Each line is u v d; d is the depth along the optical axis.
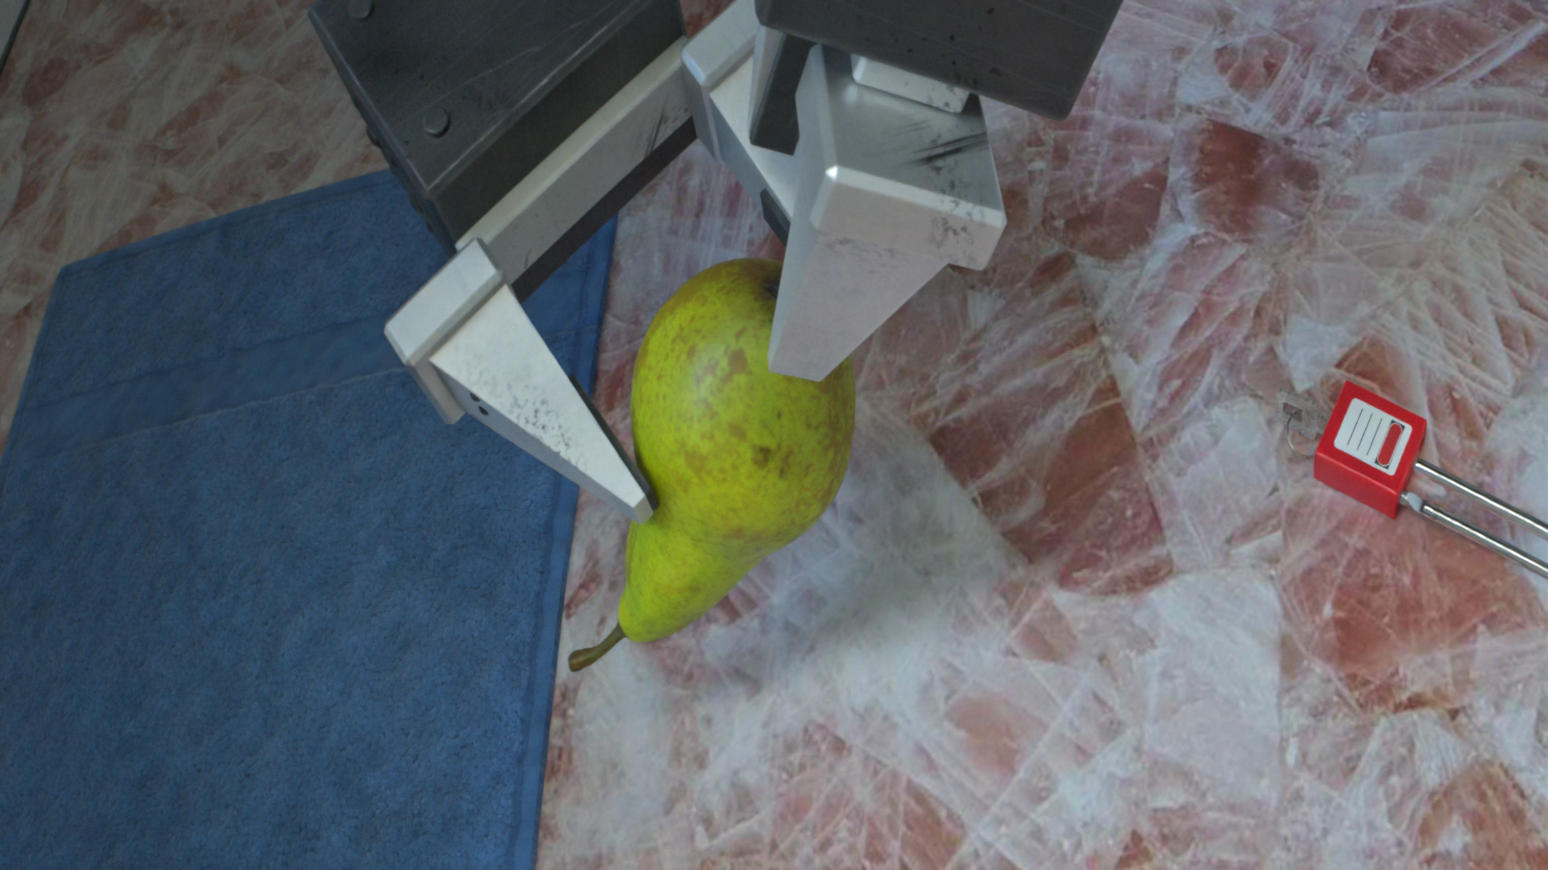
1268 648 0.422
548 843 0.417
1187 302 0.470
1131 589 0.433
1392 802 0.402
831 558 0.445
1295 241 0.476
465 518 0.459
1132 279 0.476
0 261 0.542
